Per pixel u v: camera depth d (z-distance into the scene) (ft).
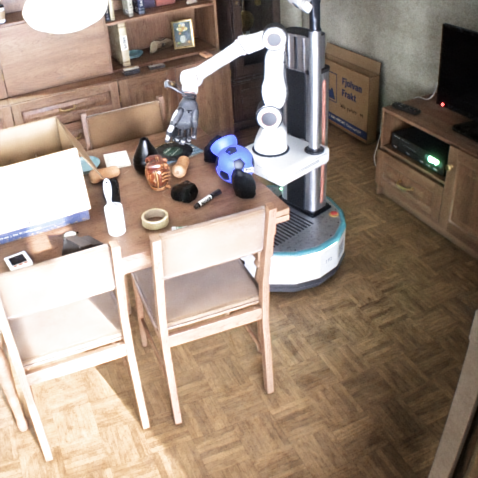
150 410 6.912
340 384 6.765
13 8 12.242
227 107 12.702
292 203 9.092
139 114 8.819
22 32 11.292
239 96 13.650
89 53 11.836
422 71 10.520
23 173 6.217
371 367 6.906
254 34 7.574
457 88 8.577
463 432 3.424
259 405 6.710
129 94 11.953
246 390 6.957
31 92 11.864
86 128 8.751
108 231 6.419
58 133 7.459
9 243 6.528
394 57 11.235
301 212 8.920
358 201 10.380
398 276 8.353
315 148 7.936
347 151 12.175
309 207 8.785
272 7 13.004
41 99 11.462
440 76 8.893
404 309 7.708
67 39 11.595
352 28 12.382
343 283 8.450
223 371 7.308
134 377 6.409
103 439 6.609
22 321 6.648
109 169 7.532
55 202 6.297
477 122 8.588
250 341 7.716
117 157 8.095
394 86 11.457
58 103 11.605
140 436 6.575
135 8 12.250
